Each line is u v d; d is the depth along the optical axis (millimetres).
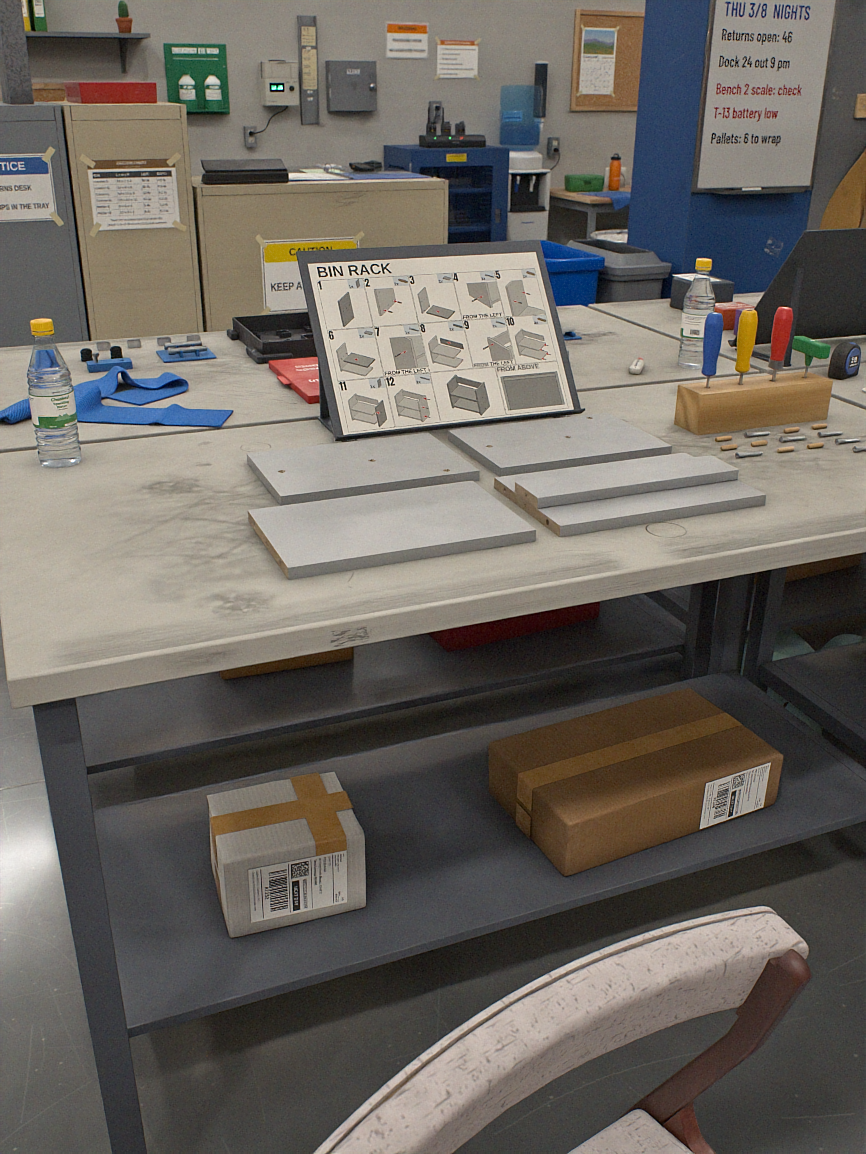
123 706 2263
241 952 1630
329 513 1430
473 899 1742
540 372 1876
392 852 1846
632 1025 894
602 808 1784
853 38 4315
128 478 1594
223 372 2168
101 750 2114
